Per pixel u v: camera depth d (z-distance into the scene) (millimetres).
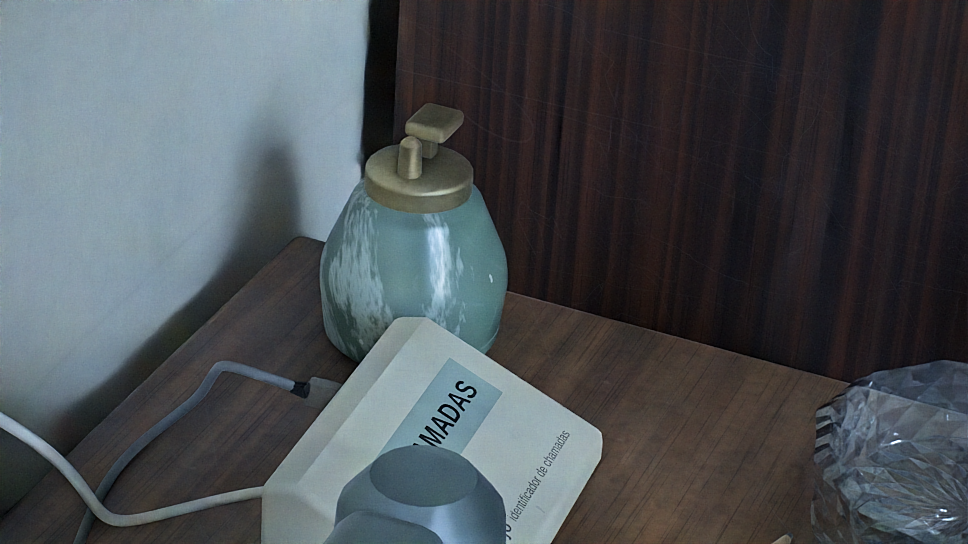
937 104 986
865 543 860
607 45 1033
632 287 1080
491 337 944
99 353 935
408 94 1082
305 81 1050
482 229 926
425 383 857
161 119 935
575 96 1049
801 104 1009
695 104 1028
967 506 883
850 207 1021
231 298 976
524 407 871
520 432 860
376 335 924
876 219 1019
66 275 896
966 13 965
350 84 1096
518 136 1069
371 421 830
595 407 923
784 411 929
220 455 883
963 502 885
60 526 841
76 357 918
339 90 1086
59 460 729
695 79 1023
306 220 1087
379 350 867
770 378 948
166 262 969
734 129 1026
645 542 853
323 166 1090
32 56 836
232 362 877
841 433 918
